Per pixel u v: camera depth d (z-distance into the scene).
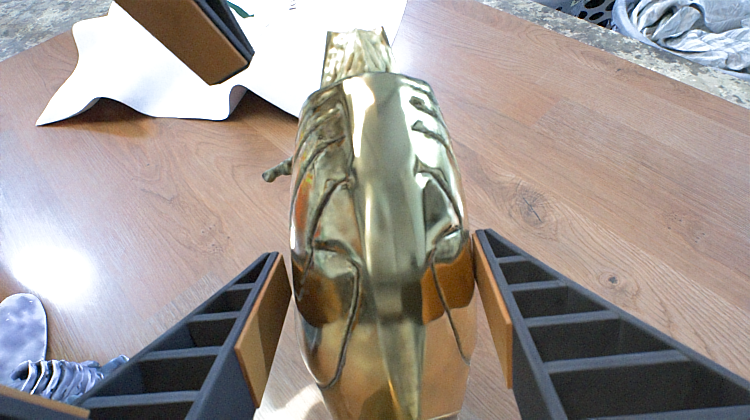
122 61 0.364
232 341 0.085
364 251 0.091
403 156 0.091
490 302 0.096
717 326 0.235
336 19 0.406
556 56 0.388
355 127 0.091
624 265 0.261
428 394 0.100
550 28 0.416
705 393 0.065
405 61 0.398
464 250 0.103
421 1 0.460
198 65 0.104
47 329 0.262
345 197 0.091
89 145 0.360
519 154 0.320
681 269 0.257
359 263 0.092
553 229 0.280
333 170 0.092
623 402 0.070
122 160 0.346
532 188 0.301
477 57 0.394
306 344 0.110
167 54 0.381
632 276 0.256
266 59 0.346
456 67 0.388
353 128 0.091
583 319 0.077
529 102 0.354
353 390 0.103
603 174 0.304
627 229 0.276
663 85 0.355
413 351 0.094
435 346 0.098
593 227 0.278
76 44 0.460
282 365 0.239
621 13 1.047
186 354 0.084
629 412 0.071
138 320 0.262
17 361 0.240
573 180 0.302
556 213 0.287
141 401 0.074
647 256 0.263
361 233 0.091
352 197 0.091
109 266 0.287
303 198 0.097
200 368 0.084
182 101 0.384
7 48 0.468
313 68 0.358
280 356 0.243
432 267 0.095
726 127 0.322
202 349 0.084
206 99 0.383
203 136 0.357
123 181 0.332
